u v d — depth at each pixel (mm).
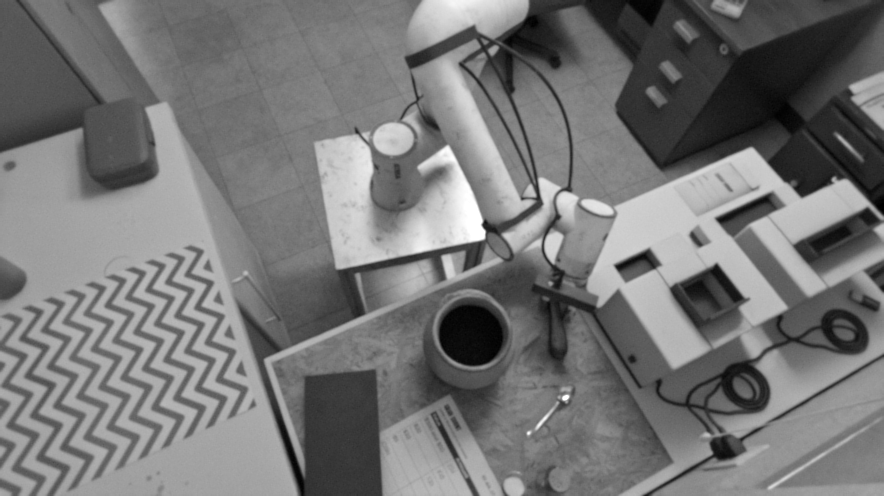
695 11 1843
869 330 1139
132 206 1212
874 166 1878
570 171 1017
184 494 953
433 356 961
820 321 1145
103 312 1097
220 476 969
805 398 1069
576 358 1088
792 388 1077
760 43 1748
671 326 948
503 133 2475
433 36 840
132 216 1200
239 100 2508
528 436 1014
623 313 998
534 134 2479
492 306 974
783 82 2176
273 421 1018
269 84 2559
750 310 967
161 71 2572
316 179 2326
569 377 1070
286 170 2342
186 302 1113
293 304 2065
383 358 1074
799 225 1052
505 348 932
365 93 2554
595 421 1034
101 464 969
